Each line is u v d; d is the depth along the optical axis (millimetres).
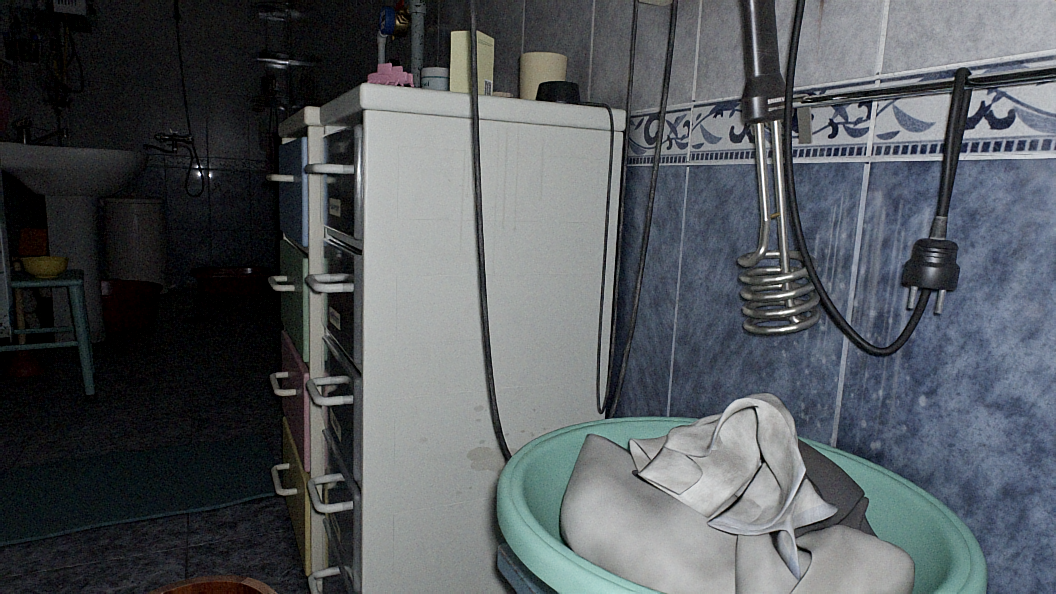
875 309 608
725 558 457
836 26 636
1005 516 513
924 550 498
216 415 2121
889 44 588
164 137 4197
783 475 455
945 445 554
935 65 552
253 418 2108
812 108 664
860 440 626
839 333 643
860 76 614
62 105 3777
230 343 3054
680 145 848
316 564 1183
